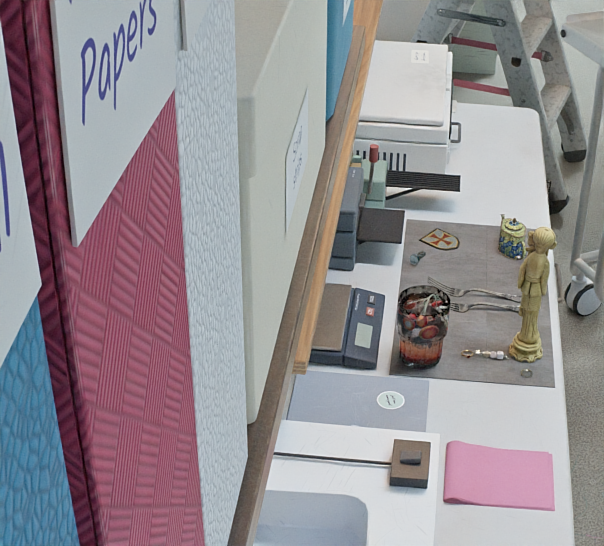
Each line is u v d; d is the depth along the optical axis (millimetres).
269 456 527
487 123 2652
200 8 328
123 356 271
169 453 329
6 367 201
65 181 218
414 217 2296
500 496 1642
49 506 230
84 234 227
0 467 200
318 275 1355
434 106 2364
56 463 233
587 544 2519
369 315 1982
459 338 1960
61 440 250
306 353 1231
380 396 1804
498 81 4603
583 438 2820
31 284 205
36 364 217
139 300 282
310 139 669
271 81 476
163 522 328
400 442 1210
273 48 478
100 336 251
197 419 383
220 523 446
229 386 446
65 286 226
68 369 239
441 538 1576
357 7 2092
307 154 655
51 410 228
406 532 1120
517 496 1641
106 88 233
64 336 234
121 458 276
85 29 215
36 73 200
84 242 233
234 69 405
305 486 1174
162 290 305
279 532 1114
